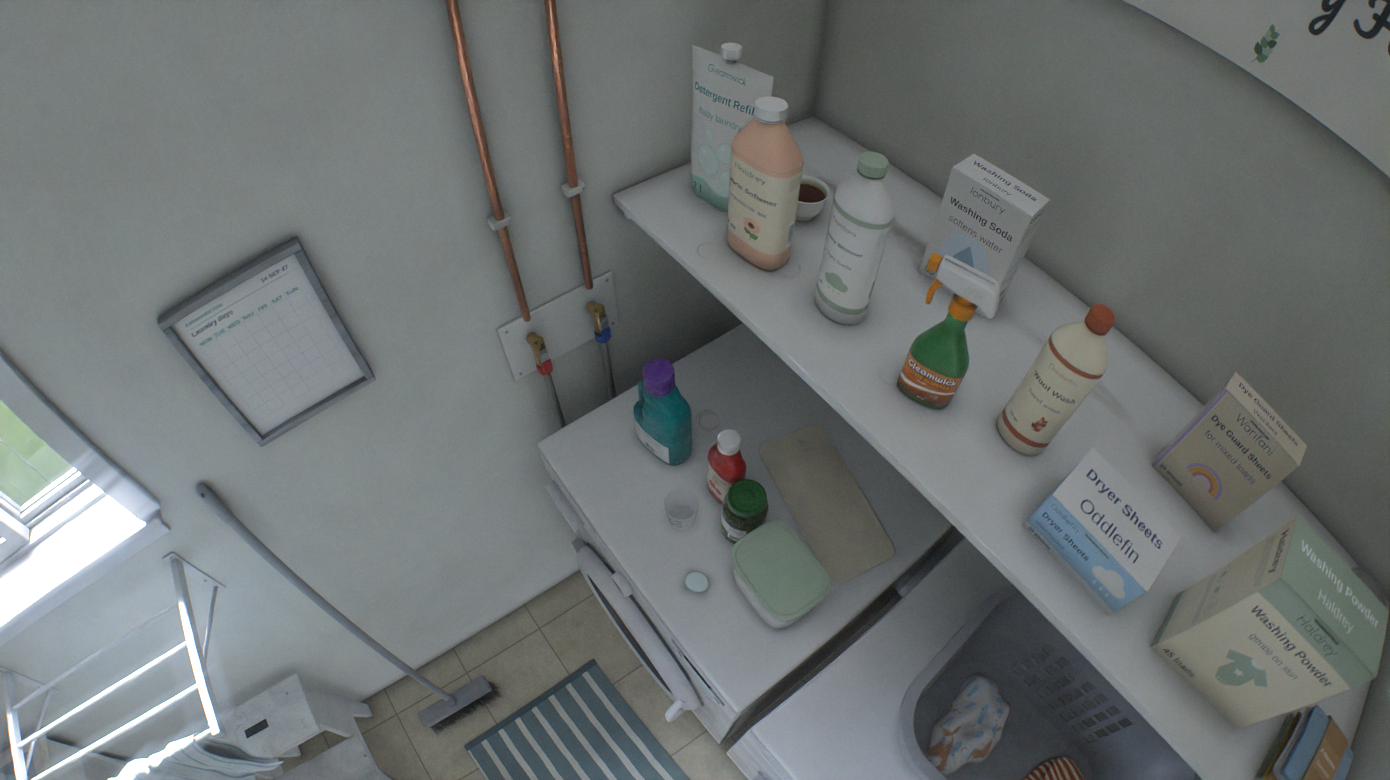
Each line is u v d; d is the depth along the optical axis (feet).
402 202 2.724
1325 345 1.954
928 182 3.732
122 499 2.342
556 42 2.619
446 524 4.625
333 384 3.052
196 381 2.433
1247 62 1.736
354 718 5.453
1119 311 2.971
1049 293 3.181
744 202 2.969
